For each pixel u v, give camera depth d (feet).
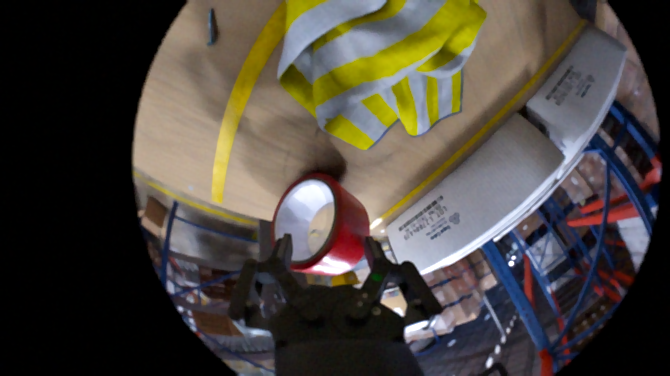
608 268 4.624
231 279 3.098
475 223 0.845
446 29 0.258
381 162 0.761
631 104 0.985
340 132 0.509
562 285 9.289
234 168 0.475
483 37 0.492
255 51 0.290
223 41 0.219
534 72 0.704
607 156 1.730
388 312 0.276
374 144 0.637
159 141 0.210
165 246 1.342
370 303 0.270
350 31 0.246
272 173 0.570
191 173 0.372
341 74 0.373
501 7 0.406
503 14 0.430
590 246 9.361
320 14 0.213
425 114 0.616
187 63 0.178
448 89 0.609
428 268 0.946
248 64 0.302
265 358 1.712
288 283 0.272
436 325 15.908
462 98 0.663
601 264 6.210
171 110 0.208
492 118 0.837
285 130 0.487
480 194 0.879
